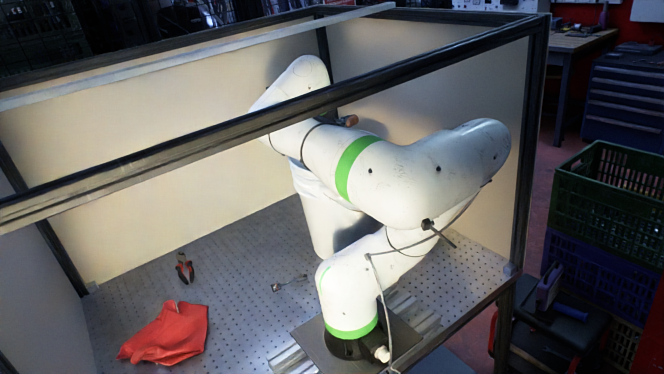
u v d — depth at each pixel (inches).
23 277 35.10
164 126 56.08
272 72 62.54
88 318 52.71
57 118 48.74
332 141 28.34
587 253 69.32
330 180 28.06
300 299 50.64
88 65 47.98
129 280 58.15
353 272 36.98
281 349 42.73
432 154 24.95
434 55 29.49
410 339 41.40
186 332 47.19
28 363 27.12
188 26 82.03
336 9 58.03
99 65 48.38
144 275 58.66
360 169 25.67
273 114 23.64
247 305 50.96
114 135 52.89
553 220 71.76
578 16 147.13
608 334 68.85
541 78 38.53
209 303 52.14
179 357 44.93
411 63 28.48
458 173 25.08
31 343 29.44
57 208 18.88
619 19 137.44
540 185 125.79
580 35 136.14
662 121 122.45
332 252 54.23
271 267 56.49
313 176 48.25
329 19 45.72
